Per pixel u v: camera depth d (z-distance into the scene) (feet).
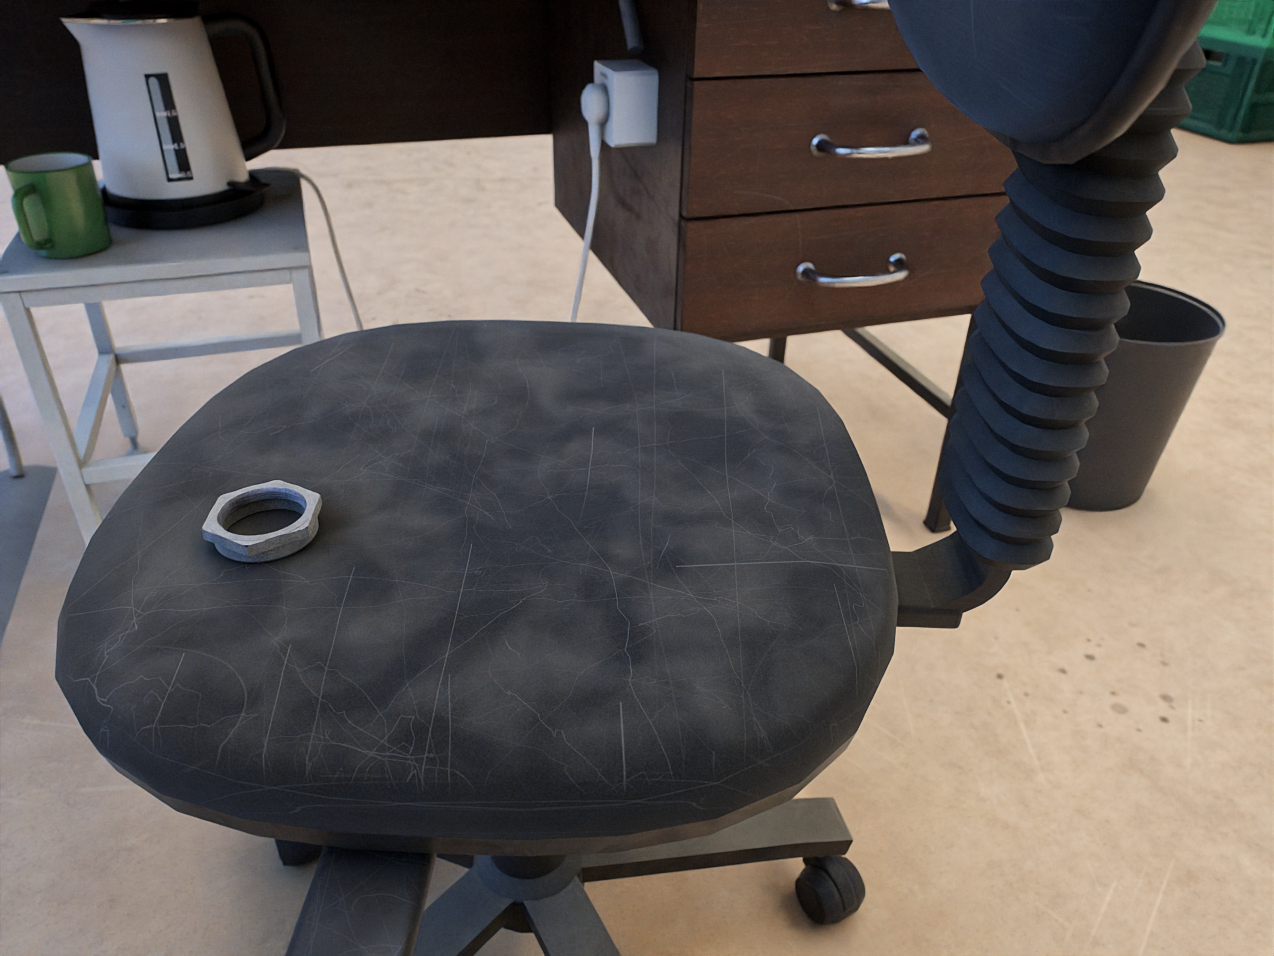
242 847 2.887
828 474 1.831
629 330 2.382
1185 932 2.715
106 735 1.334
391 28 4.193
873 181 3.256
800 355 5.841
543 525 1.647
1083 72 0.943
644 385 2.097
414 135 4.450
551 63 4.440
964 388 1.851
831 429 1.992
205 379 5.425
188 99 3.458
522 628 1.433
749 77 2.963
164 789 1.313
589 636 1.422
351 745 1.265
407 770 1.242
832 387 5.493
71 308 6.219
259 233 3.570
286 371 2.140
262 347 4.620
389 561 1.557
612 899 2.767
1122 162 1.334
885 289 3.500
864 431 5.075
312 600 1.476
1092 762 3.225
